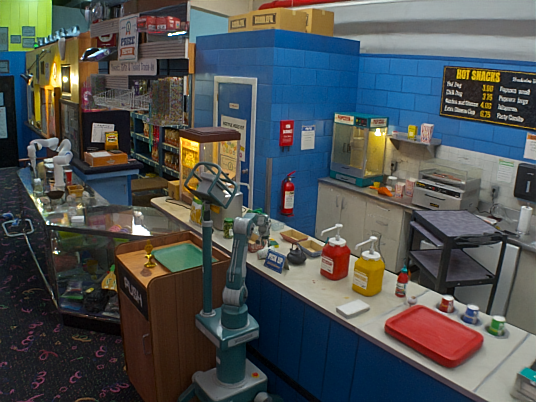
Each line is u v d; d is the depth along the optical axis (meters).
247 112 5.097
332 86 5.244
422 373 1.778
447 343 1.828
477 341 1.808
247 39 4.923
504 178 4.118
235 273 2.223
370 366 2.024
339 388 2.234
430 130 4.544
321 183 5.409
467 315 2.066
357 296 2.333
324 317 2.268
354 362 2.123
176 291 2.373
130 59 4.014
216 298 2.565
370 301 2.281
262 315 2.734
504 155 4.099
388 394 1.946
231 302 2.232
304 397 2.468
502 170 4.125
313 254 2.816
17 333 3.306
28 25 8.567
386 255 4.721
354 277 2.372
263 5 6.293
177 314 2.410
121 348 3.290
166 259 2.643
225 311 2.247
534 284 3.405
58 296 3.413
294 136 5.036
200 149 3.476
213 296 2.547
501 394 1.526
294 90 4.881
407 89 4.934
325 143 5.385
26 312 3.633
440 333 1.909
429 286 4.375
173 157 6.908
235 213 3.247
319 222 5.522
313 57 4.948
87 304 3.455
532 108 3.791
